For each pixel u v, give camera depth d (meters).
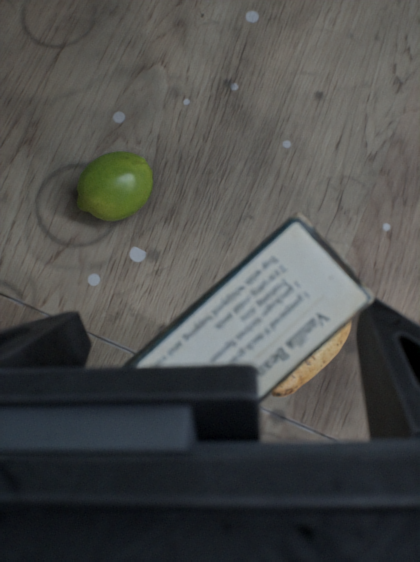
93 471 0.059
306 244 0.114
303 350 0.112
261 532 0.054
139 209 0.388
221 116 0.398
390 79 0.401
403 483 0.053
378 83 0.401
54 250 0.384
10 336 0.111
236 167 0.392
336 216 0.386
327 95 0.400
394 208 0.386
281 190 0.389
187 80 0.402
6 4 0.414
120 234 0.385
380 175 0.390
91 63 0.405
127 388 0.070
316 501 0.053
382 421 0.105
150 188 0.357
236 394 0.067
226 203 0.388
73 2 0.413
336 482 0.054
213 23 0.409
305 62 0.404
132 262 0.382
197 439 0.076
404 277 0.379
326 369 0.370
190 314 0.114
